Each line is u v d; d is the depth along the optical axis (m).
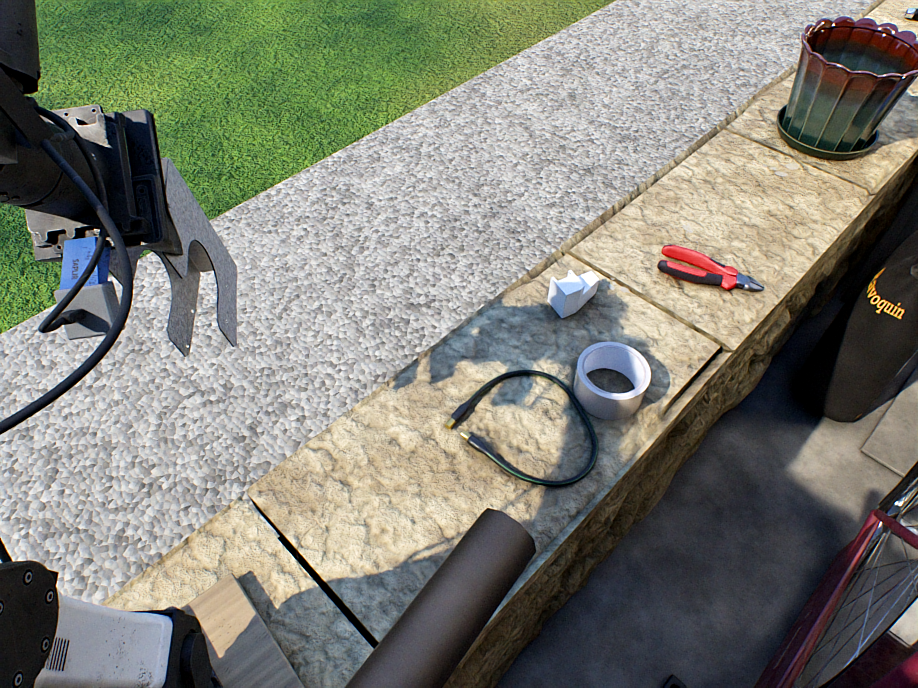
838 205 1.124
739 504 1.411
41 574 0.336
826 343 1.425
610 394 0.818
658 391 0.879
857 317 1.327
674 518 1.392
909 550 1.342
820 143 1.191
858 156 1.211
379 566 0.731
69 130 0.384
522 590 0.735
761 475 1.455
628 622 1.259
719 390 1.102
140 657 0.479
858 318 1.327
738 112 1.324
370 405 0.871
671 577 1.313
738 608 1.273
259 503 0.781
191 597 0.711
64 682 0.387
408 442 0.832
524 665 1.212
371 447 0.828
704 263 1.015
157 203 0.475
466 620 0.264
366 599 0.708
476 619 0.266
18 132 0.352
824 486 1.436
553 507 0.773
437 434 0.839
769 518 1.390
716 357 0.933
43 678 0.356
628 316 0.966
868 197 1.147
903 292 1.235
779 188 1.156
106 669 0.435
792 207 1.123
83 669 0.407
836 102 1.119
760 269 1.025
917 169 1.741
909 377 1.608
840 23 1.182
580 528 0.788
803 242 1.065
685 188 1.159
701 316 0.963
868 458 1.479
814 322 1.741
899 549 1.343
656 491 1.229
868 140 1.211
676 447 1.170
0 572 0.305
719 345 0.941
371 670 0.250
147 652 0.488
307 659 0.670
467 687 0.947
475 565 0.276
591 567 1.171
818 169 1.197
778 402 1.578
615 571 1.322
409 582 0.719
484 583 0.273
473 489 0.790
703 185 1.164
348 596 0.711
